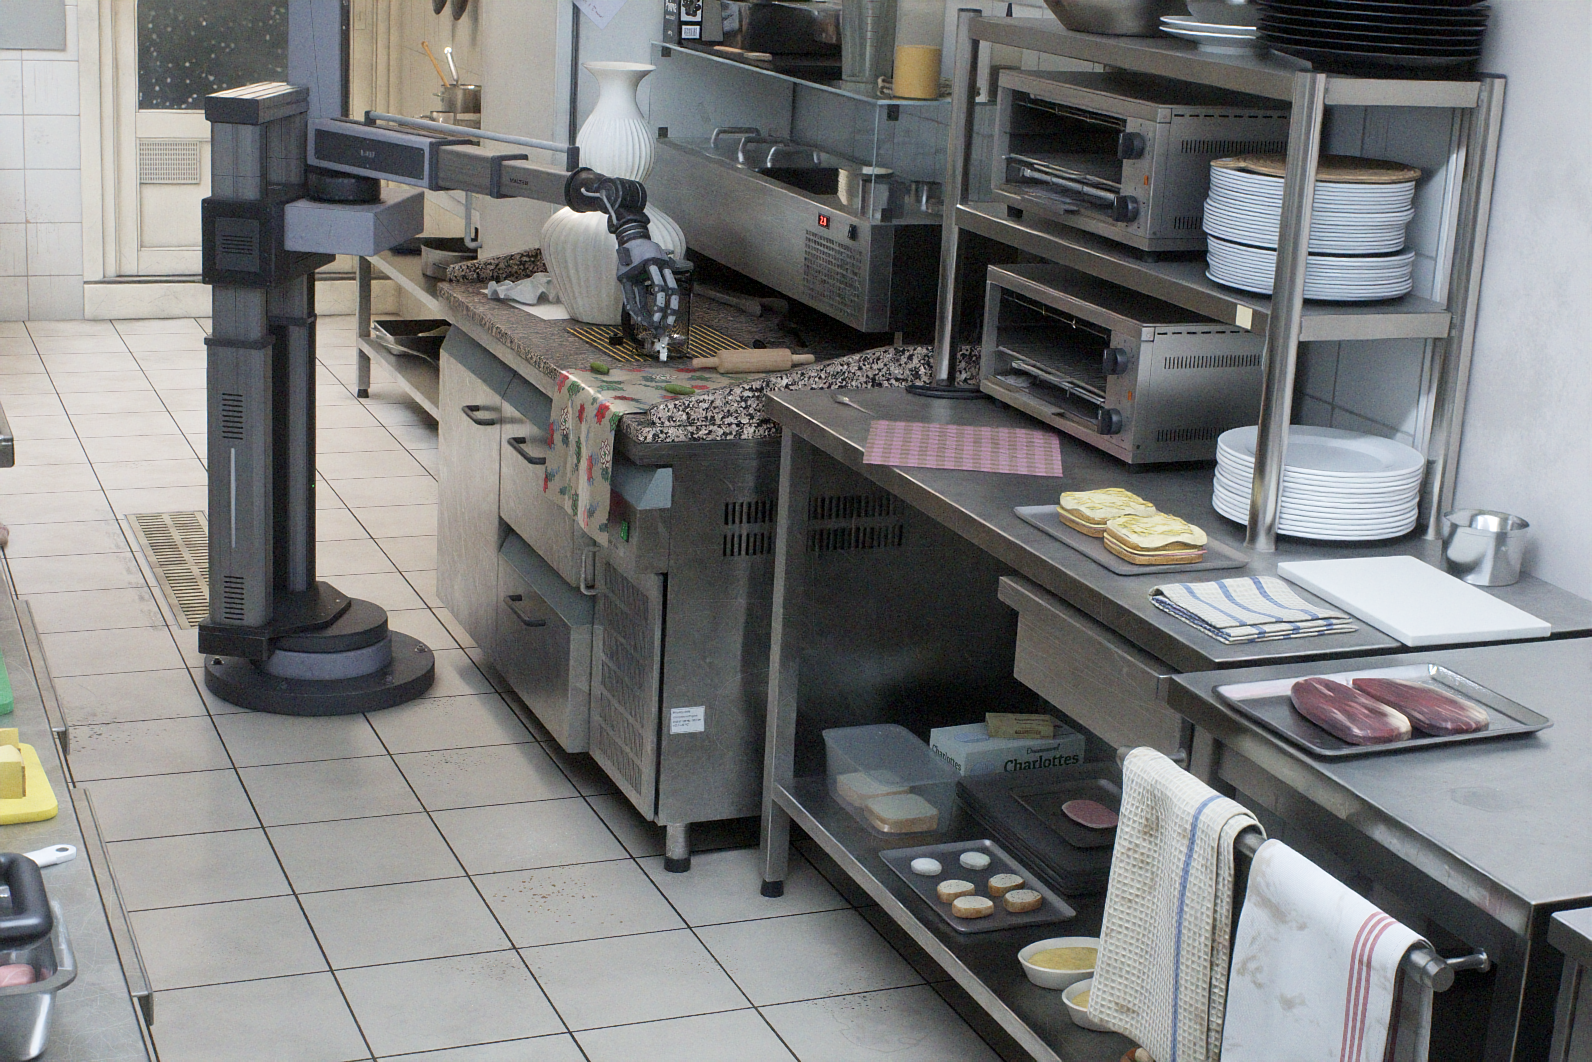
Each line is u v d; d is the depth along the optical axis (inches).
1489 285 126.08
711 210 190.86
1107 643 114.50
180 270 345.41
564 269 185.14
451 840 170.14
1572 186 119.70
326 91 193.68
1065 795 156.96
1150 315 139.02
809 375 158.44
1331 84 119.70
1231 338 138.80
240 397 188.96
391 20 345.87
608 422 159.14
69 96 332.41
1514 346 124.48
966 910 141.03
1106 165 147.86
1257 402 140.74
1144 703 113.88
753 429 157.95
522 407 181.49
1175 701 104.56
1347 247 124.88
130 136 337.76
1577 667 108.98
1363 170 126.92
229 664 197.83
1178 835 98.03
